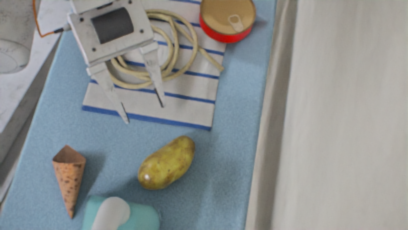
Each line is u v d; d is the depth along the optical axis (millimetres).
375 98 327
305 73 663
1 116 1338
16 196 696
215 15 792
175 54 785
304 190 523
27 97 1394
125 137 737
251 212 1110
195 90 769
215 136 742
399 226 247
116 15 621
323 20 590
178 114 751
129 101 757
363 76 367
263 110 1288
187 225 688
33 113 1453
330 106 467
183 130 745
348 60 425
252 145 739
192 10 829
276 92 1022
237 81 781
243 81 781
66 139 733
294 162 625
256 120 756
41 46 1430
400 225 246
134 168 719
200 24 809
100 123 745
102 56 634
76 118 747
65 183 679
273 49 1307
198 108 756
